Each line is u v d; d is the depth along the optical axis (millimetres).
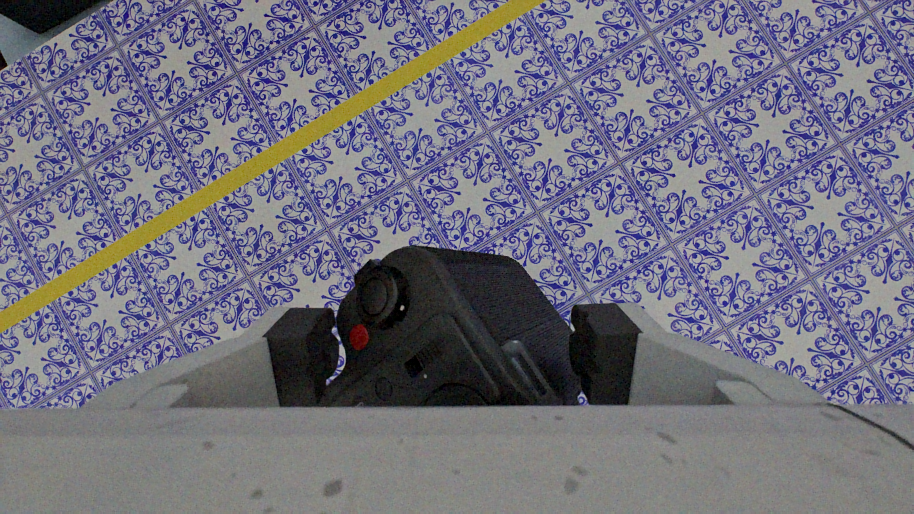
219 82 363
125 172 363
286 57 361
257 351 76
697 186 341
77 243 362
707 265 338
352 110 356
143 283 358
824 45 342
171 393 59
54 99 368
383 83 356
